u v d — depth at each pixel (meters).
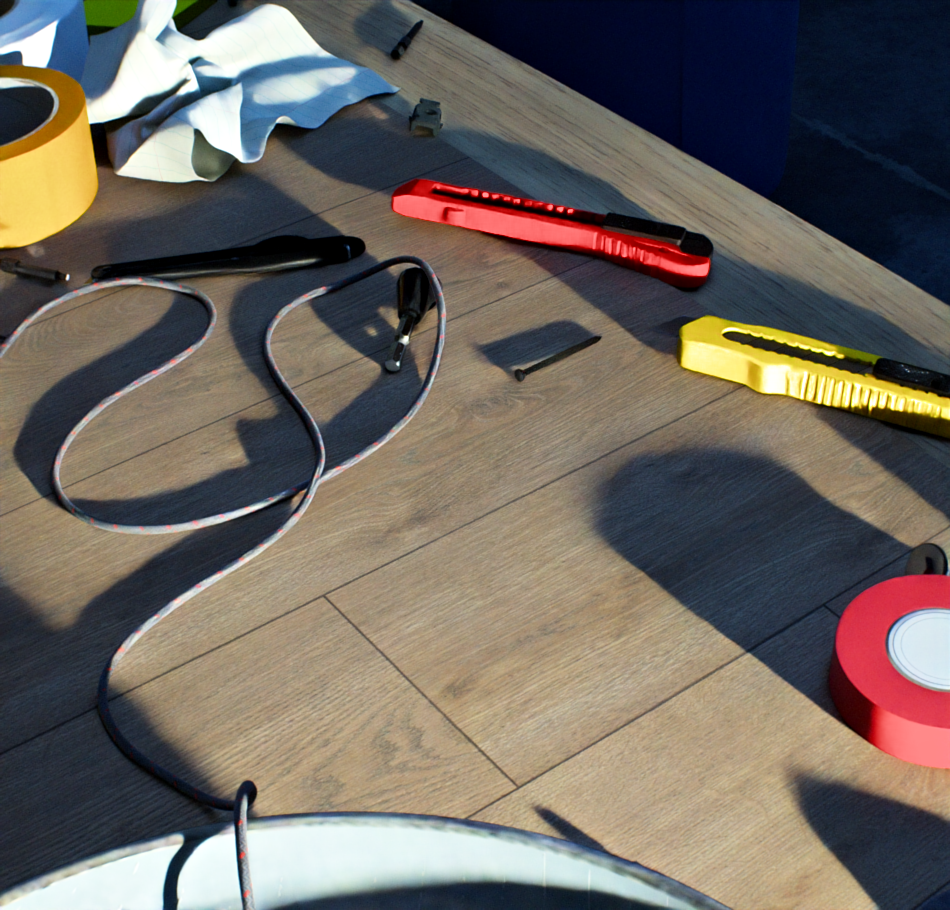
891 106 2.938
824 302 0.818
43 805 0.580
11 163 0.839
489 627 0.646
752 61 2.436
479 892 0.488
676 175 0.916
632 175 0.916
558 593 0.660
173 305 0.821
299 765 0.594
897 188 2.715
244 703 0.617
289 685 0.624
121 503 0.706
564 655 0.634
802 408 0.748
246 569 0.673
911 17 3.236
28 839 0.568
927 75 3.035
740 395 0.756
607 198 0.898
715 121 2.463
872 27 3.197
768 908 0.541
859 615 0.618
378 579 0.668
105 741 0.603
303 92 0.989
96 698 0.620
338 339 0.795
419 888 0.492
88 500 0.708
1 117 0.918
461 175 0.913
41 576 0.672
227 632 0.646
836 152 2.809
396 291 0.805
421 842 0.487
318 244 0.850
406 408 0.753
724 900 0.544
